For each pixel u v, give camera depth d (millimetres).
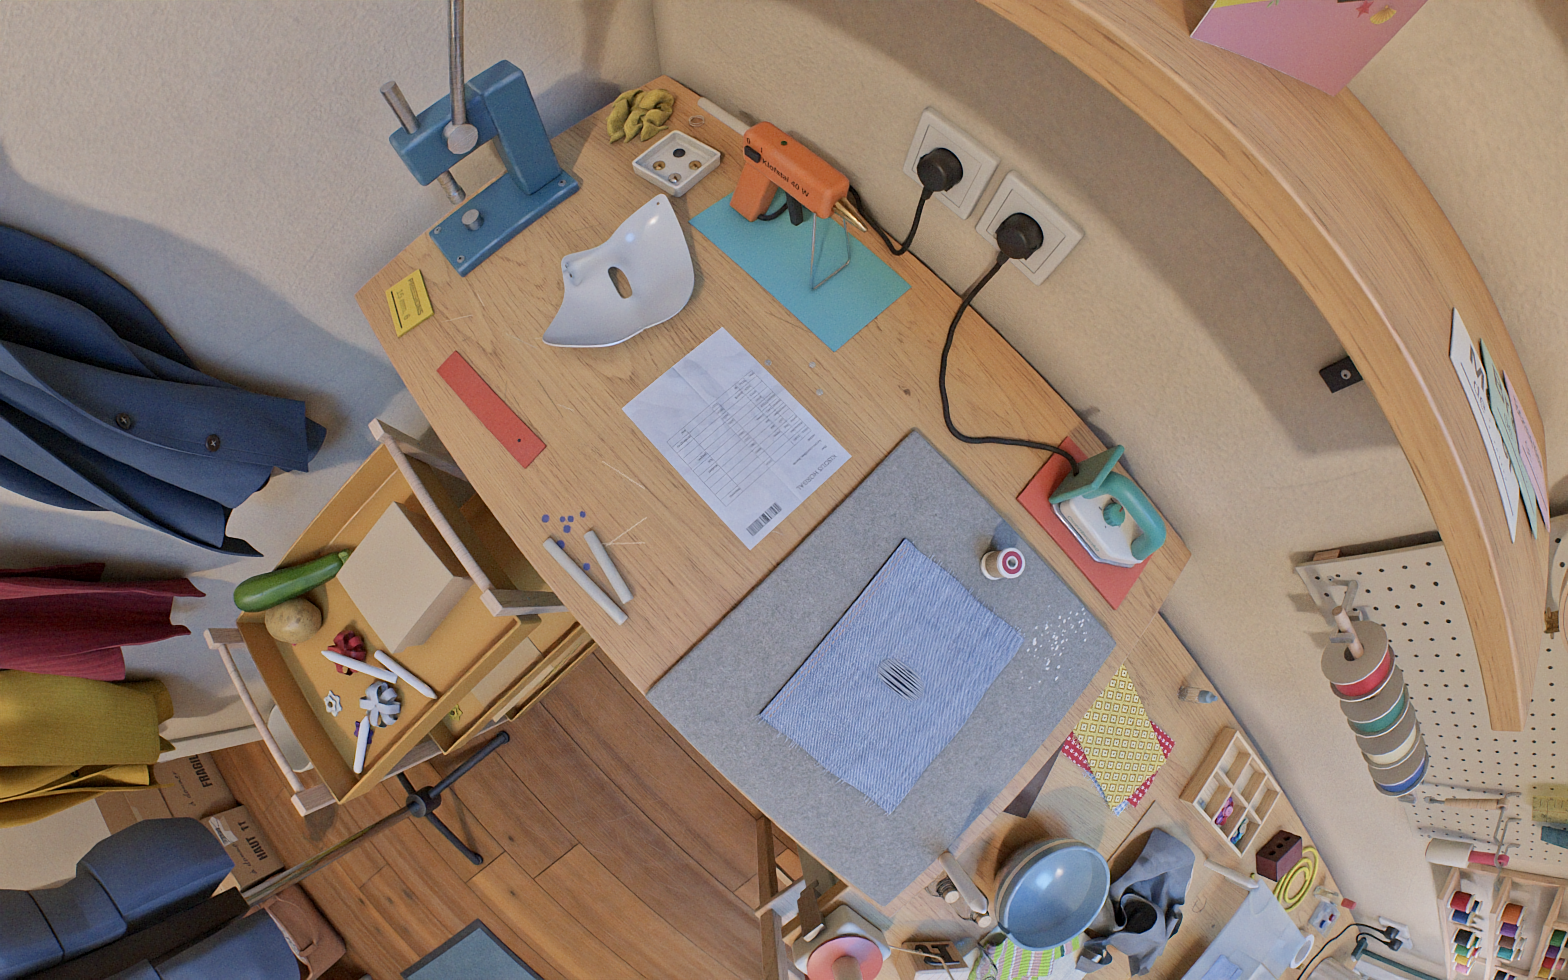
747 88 532
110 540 352
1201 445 409
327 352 551
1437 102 84
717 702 418
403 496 636
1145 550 419
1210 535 467
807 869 674
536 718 1225
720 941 1116
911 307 519
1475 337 94
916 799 408
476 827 1141
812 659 426
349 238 464
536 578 914
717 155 529
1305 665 423
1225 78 98
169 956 205
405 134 347
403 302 487
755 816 1207
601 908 1117
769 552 459
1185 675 591
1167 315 355
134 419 251
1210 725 576
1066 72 271
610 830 1173
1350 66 95
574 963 1066
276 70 250
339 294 507
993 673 433
